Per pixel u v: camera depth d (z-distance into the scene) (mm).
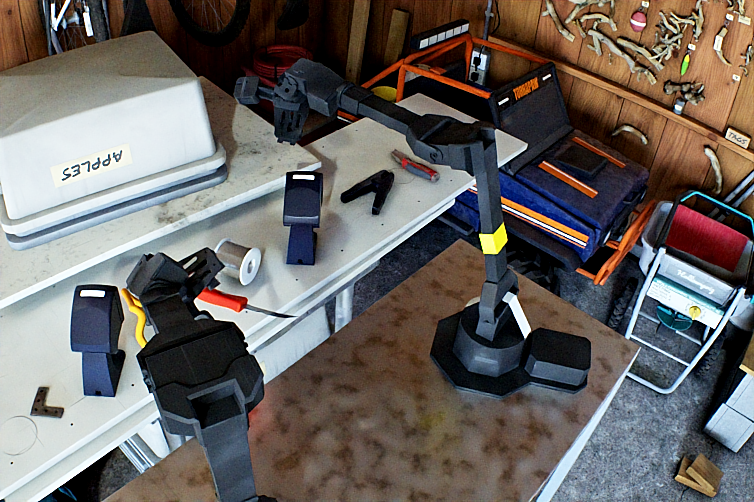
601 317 2599
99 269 1209
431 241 2942
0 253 1148
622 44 2428
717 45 2128
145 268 758
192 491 883
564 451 967
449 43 2603
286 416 1004
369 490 906
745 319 2409
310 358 1102
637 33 2405
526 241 2268
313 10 3595
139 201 1266
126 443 1488
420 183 1497
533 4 2696
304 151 1483
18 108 1125
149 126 1208
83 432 915
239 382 517
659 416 2189
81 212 1215
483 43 2692
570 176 2278
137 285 745
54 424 919
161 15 2830
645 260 2114
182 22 2660
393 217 1388
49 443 890
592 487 1958
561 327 1186
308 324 1508
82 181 1179
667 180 2624
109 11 2599
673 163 2564
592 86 2688
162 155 1258
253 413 1004
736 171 2348
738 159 2317
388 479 922
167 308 657
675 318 2199
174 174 1275
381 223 1369
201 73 3205
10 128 1063
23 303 1120
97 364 957
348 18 3561
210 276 903
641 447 2081
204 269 907
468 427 1002
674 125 2479
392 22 3281
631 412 2207
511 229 2293
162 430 1141
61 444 892
